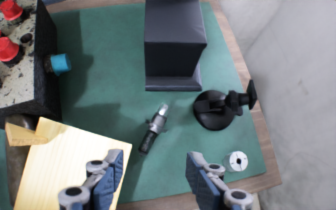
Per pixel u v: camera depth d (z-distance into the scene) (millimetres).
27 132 203
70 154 220
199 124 337
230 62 395
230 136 335
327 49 560
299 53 687
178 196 293
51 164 211
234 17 772
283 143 846
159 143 317
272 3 710
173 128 330
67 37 375
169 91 354
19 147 221
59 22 388
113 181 124
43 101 249
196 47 266
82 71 350
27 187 197
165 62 300
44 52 286
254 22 817
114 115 326
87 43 374
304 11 622
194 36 260
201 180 118
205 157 317
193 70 326
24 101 218
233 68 390
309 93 666
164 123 303
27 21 264
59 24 386
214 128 330
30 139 170
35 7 277
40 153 208
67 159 218
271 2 705
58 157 214
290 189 807
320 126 629
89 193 88
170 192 290
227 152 324
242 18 783
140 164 301
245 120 350
